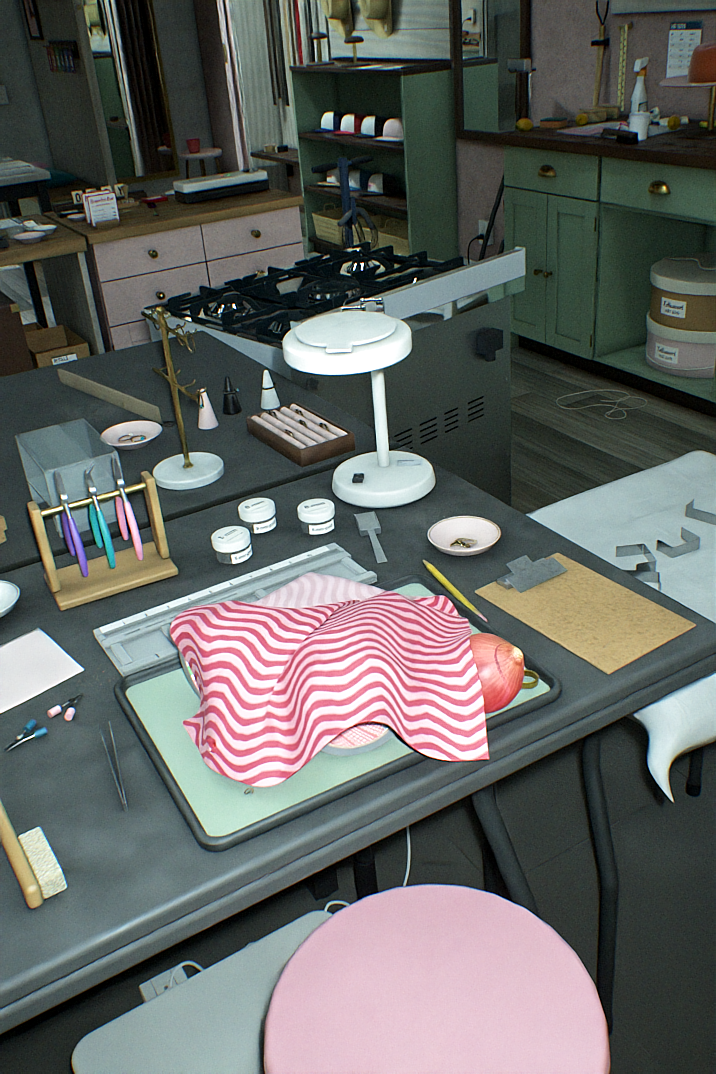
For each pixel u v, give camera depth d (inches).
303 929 61.08
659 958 67.14
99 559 47.29
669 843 75.73
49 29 259.84
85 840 31.88
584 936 69.08
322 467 55.62
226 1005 56.94
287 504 51.74
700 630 39.23
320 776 33.35
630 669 37.40
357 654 32.48
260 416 60.57
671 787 80.84
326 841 31.72
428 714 33.26
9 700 38.67
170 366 52.88
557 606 41.27
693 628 39.38
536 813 79.44
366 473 52.08
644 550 57.90
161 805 32.99
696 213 132.57
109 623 43.02
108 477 56.57
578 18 171.00
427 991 37.29
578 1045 35.00
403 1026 36.13
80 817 32.81
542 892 72.61
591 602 41.33
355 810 32.13
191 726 36.07
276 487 53.65
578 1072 34.16
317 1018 36.67
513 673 33.91
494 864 69.26
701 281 141.48
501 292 92.75
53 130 285.87
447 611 40.36
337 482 51.48
